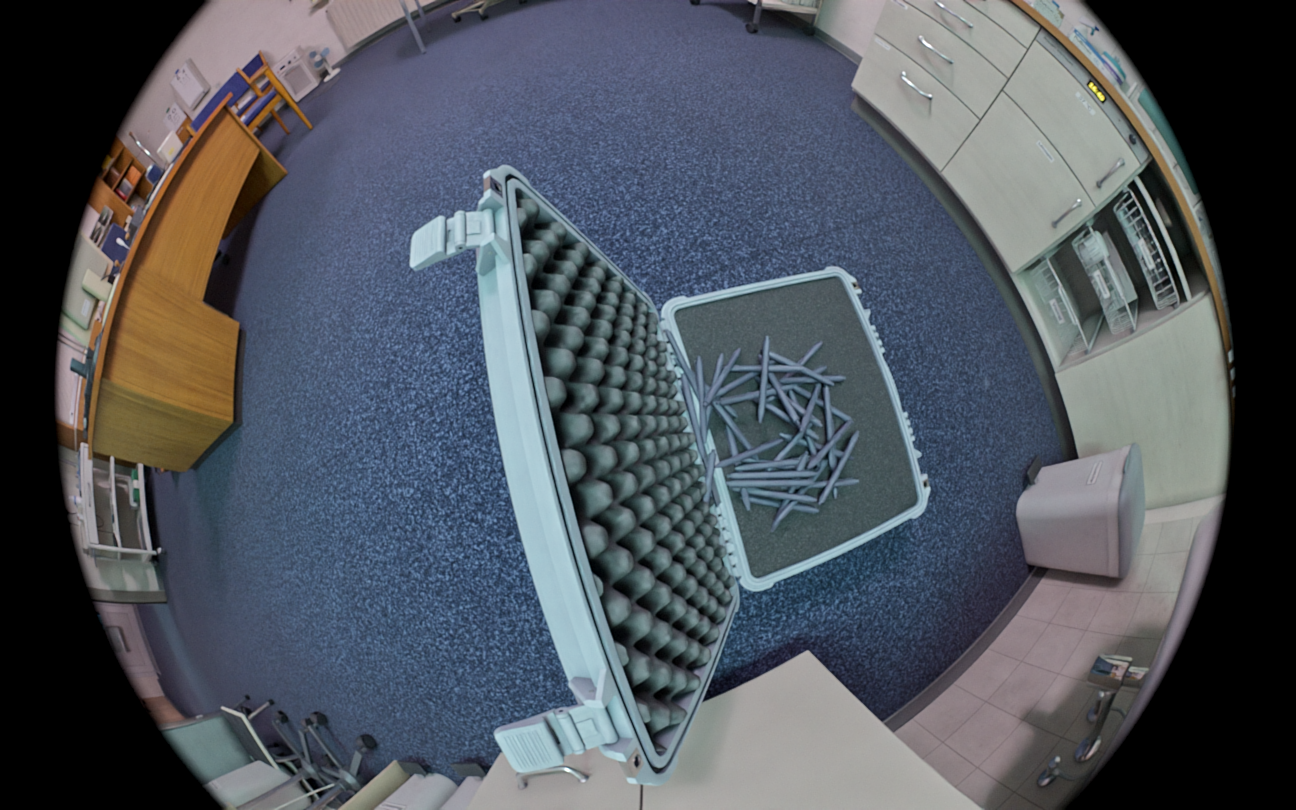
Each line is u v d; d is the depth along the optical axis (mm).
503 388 236
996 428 728
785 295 650
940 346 785
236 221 1026
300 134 1216
